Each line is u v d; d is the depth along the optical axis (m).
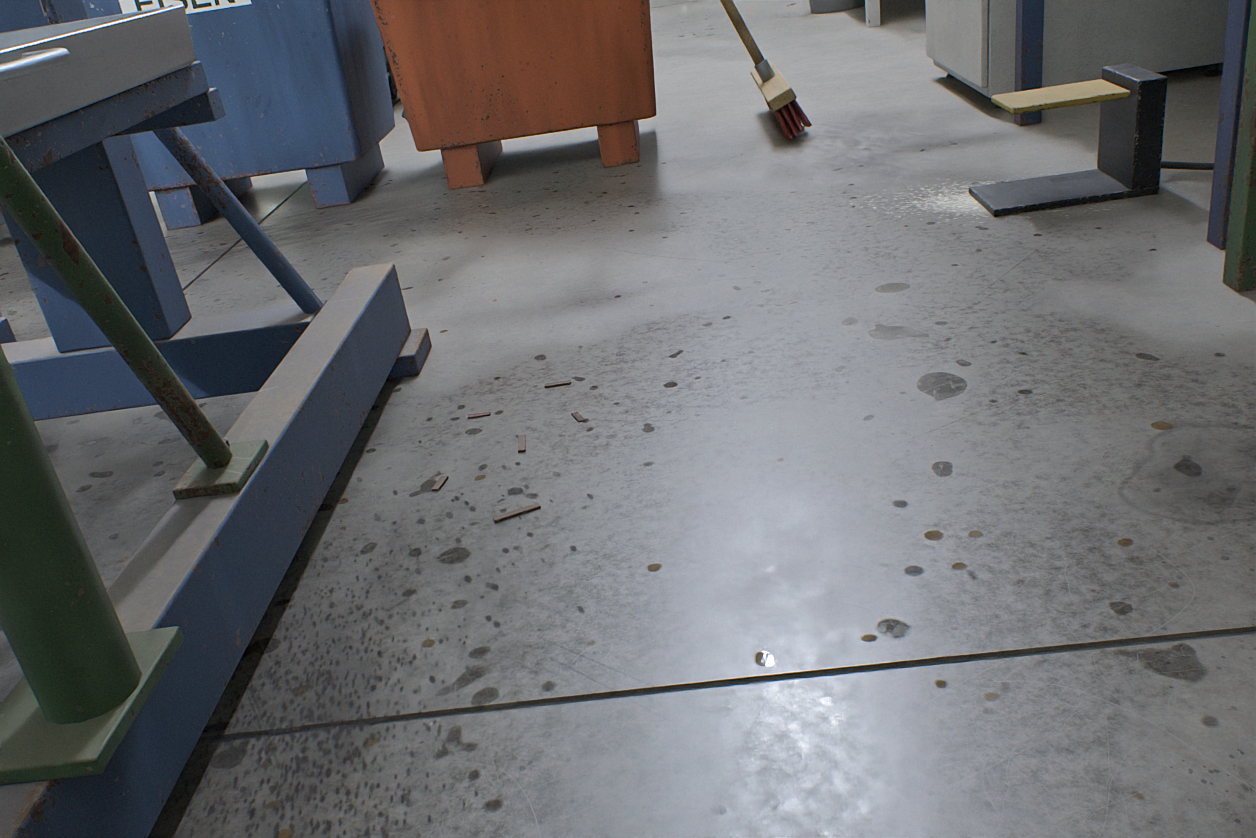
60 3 1.142
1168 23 2.183
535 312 1.573
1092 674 0.745
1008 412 1.094
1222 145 1.360
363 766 0.767
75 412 1.327
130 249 1.240
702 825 0.676
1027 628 0.797
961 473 1.002
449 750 0.770
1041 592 0.832
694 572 0.922
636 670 0.818
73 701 0.622
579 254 1.798
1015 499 0.951
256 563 0.901
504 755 0.757
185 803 0.763
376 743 0.788
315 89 2.261
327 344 1.188
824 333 1.345
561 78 2.247
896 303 1.398
